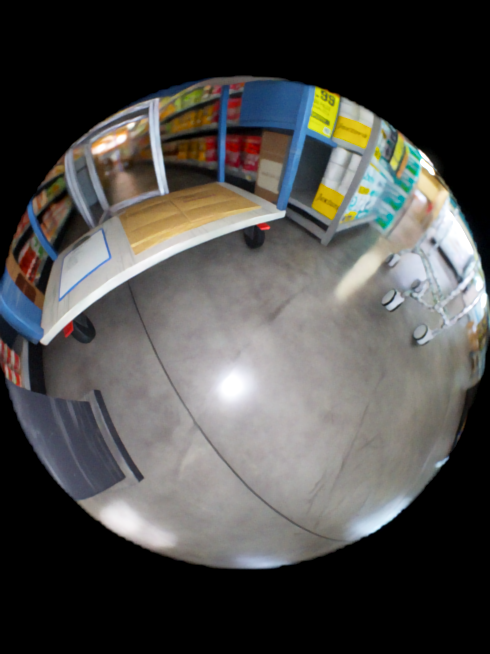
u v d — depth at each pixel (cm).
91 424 24.7
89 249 35.3
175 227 38.6
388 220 94.2
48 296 26.4
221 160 53.4
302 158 61.7
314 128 26.3
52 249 30.4
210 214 42.5
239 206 46.6
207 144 91.7
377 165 35.5
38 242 35.7
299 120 19.0
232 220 44.0
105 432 26.8
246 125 32.1
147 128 123.3
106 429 27.3
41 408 10.7
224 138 42.7
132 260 33.4
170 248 36.3
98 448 21.2
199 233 39.5
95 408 29.2
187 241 38.1
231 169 97.8
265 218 49.0
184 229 39.0
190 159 136.2
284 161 60.7
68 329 28.5
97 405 29.8
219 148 47.4
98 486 11.3
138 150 241.9
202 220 41.8
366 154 26.8
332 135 29.8
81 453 14.8
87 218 42.6
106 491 16.4
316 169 74.3
